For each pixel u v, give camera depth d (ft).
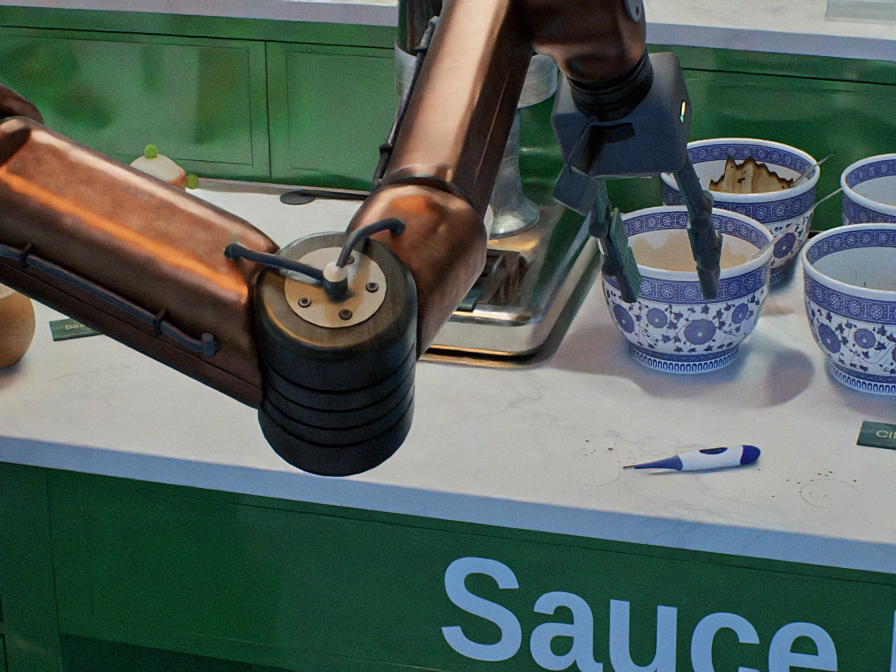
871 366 6.626
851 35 7.652
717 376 6.869
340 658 6.552
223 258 4.466
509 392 6.801
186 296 4.431
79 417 6.710
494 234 7.500
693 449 6.421
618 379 6.867
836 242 6.973
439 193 4.625
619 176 5.490
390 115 8.285
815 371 6.884
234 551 6.548
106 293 4.478
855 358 6.637
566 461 6.374
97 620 6.769
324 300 4.345
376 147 8.343
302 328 4.297
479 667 6.427
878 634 6.025
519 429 6.568
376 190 4.667
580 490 6.211
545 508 6.158
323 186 8.457
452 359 7.001
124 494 6.599
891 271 7.027
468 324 6.972
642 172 5.438
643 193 8.090
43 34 8.604
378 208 4.602
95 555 6.700
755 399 6.713
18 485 6.704
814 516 6.035
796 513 6.054
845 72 7.728
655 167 5.414
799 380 6.827
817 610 6.056
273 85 8.386
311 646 6.574
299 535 6.465
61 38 8.582
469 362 6.980
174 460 6.463
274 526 6.480
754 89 7.845
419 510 6.276
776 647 6.127
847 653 6.070
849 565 5.943
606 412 6.658
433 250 4.540
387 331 4.302
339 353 4.265
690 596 6.156
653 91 5.329
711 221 5.641
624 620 6.239
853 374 6.722
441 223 4.582
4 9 8.620
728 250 7.147
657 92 5.322
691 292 6.691
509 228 7.524
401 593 6.425
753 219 7.296
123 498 6.605
